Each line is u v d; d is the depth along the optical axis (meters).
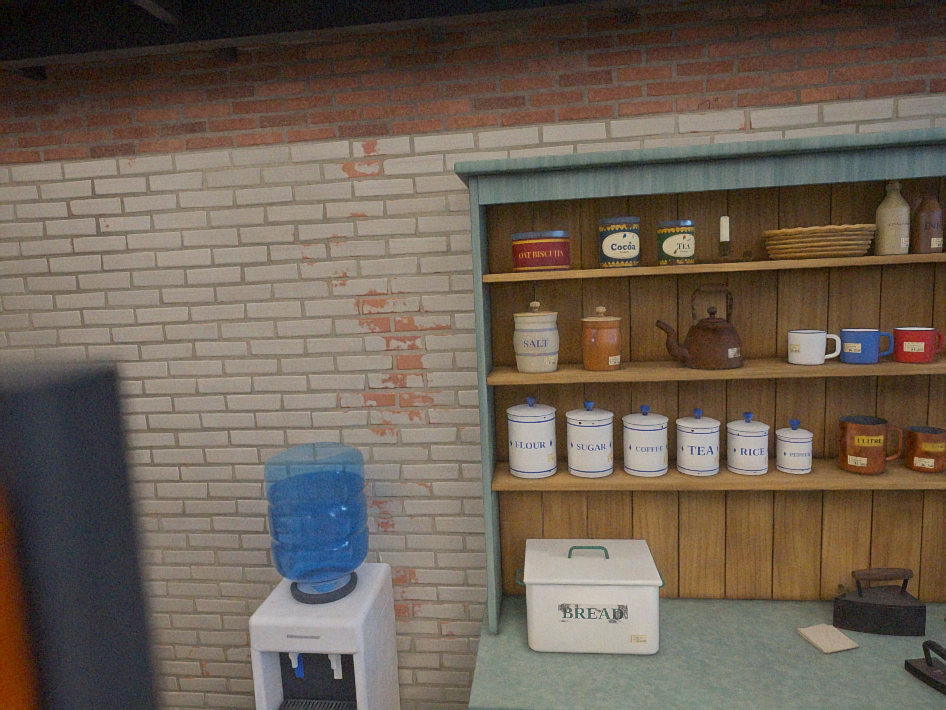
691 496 1.691
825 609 1.646
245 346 1.812
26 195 1.832
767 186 1.377
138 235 1.804
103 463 0.208
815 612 1.634
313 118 1.697
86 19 1.466
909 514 1.628
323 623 1.531
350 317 1.763
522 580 1.783
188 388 1.850
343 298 1.758
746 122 1.569
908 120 1.524
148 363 1.856
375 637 1.645
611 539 1.693
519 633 1.602
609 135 1.613
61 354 1.886
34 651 0.185
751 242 1.585
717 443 1.535
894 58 1.507
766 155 1.365
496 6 1.351
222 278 1.792
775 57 1.538
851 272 1.566
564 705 1.327
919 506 1.622
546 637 1.509
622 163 1.381
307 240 1.748
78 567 0.196
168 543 1.930
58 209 1.826
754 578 1.700
